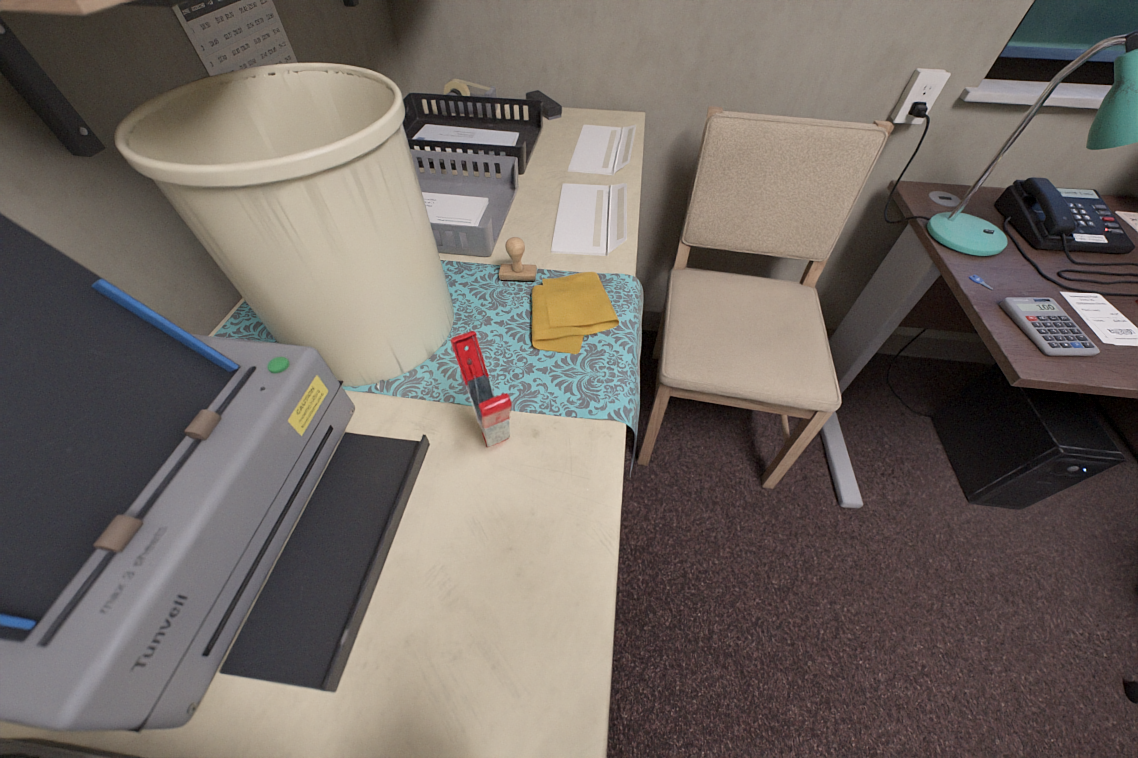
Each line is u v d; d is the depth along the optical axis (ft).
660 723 3.433
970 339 5.577
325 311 1.624
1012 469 4.128
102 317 1.215
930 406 5.359
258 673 1.273
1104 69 3.557
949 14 3.254
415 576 1.478
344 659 1.284
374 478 1.657
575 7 3.505
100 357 1.195
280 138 1.841
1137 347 2.751
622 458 1.765
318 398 1.597
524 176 3.188
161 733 1.217
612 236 2.677
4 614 0.974
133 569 1.088
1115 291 3.089
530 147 3.450
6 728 1.221
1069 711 3.502
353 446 1.742
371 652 1.341
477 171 3.212
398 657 1.333
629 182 3.146
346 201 1.397
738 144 3.573
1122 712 3.501
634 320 2.269
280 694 1.274
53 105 1.551
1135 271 3.233
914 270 3.808
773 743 3.363
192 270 2.211
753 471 4.794
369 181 1.425
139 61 1.879
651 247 5.134
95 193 1.772
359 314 1.686
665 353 3.802
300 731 1.222
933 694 3.564
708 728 3.416
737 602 3.977
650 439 4.422
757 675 3.634
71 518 1.089
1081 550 4.293
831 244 4.003
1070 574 4.153
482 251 2.541
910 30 3.351
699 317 4.035
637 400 2.034
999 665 3.692
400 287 1.736
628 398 1.950
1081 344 2.705
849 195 3.684
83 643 0.989
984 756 3.327
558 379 2.009
